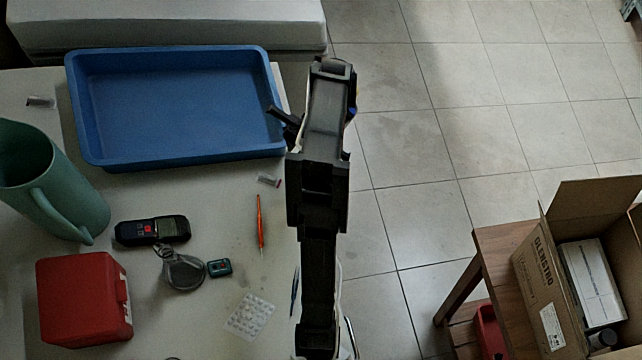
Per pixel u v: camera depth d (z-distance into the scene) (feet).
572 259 3.734
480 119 7.354
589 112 8.119
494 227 3.881
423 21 7.561
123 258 2.919
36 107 3.009
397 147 6.757
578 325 2.719
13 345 2.629
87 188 2.671
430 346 6.080
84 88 3.052
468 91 7.438
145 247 2.975
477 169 7.071
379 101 6.883
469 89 7.455
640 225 3.437
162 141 3.179
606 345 3.414
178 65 3.302
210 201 3.177
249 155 3.273
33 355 2.644
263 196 3.298
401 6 7.509
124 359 2.772
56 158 2.365
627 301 3.740
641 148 8.259
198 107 3.321
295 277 3.209
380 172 6.562
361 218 6.283
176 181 3.146
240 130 3.368
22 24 2.955
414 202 6.592
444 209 6.706
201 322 2.952
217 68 3.426
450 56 7.527
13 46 3.669
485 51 7.784
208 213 3.151
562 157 7.646
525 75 7.906
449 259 6.509
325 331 2.634
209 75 3.413
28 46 3.108
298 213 2.094
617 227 3.675
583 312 3.641
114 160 2.885
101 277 2.629
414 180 6.690
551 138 7.689
